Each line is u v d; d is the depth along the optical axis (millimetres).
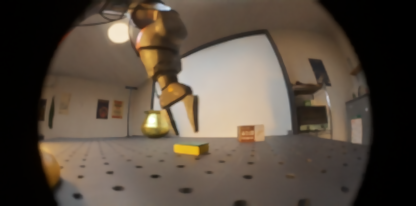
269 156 164
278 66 585
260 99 674
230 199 64
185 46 1431
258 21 776
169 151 266
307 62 650
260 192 66
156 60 182
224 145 354
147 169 124
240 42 734
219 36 1215
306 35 528
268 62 624
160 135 844
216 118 849
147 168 128
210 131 873
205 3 598
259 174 101
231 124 784
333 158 59
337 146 85
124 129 2527
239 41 738
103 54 916
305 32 517
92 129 1571
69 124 864
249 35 674
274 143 297
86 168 68
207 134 886
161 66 191
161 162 164
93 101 1572
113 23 457
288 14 419
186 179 104
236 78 766
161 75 208
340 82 347
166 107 269
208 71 899
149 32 148
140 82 2482
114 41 796
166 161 172
